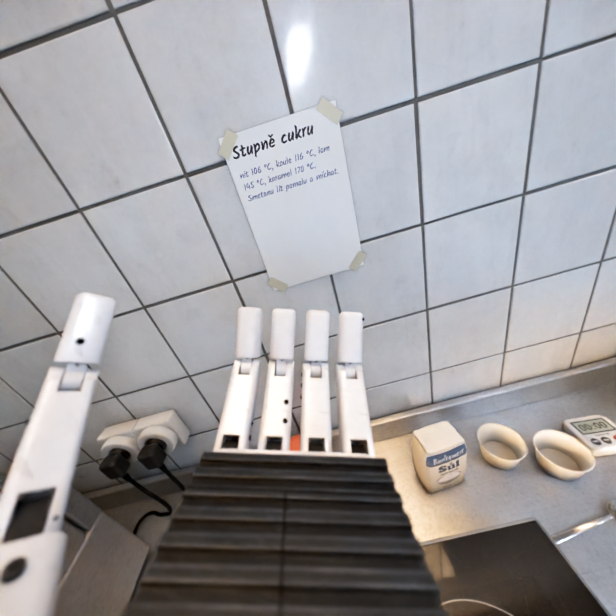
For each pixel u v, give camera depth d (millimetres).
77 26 244
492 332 454
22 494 70
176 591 56
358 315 138
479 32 268
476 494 419
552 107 304
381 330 433
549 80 291
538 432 435
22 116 269
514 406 525
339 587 57
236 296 383
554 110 305
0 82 256
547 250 389
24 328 380
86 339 96
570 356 497
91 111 272
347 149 307
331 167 313
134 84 265
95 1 236
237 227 338
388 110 293
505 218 361
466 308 426
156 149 292
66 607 332
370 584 58
